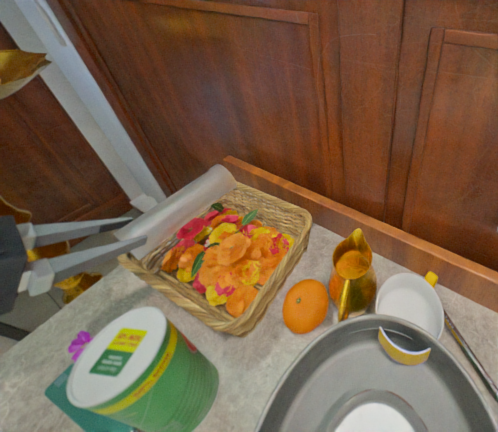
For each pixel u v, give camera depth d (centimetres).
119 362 21.4
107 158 134.0
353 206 49.3
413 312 39.1
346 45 32.5
